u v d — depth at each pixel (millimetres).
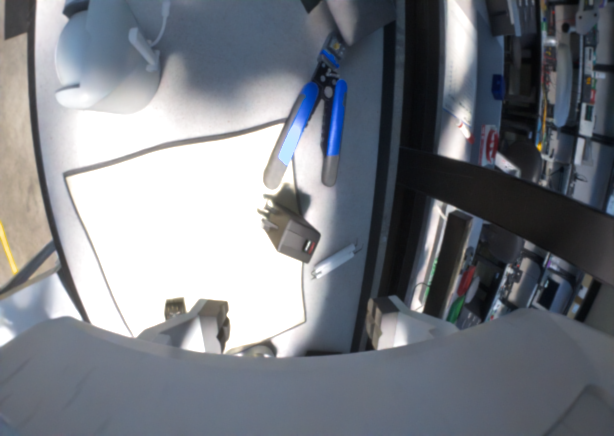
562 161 1371
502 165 1268
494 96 553
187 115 217
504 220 239
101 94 94
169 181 226
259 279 326
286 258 337
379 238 385
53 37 101
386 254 631
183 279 268
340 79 275
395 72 295
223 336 86
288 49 245
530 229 200
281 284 348
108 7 76
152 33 167
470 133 495
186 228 252
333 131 290
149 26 162
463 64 424
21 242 492
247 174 271
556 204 161
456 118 456
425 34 348
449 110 438
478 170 272
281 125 271
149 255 236
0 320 187
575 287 1221
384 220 376
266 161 278
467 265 759
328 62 257
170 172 224
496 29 439
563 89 220
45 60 104
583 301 219
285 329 382
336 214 361
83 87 83
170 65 189
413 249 475
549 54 1196
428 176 367
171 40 180
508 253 1491
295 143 269
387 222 382
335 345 479
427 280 585
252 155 266
